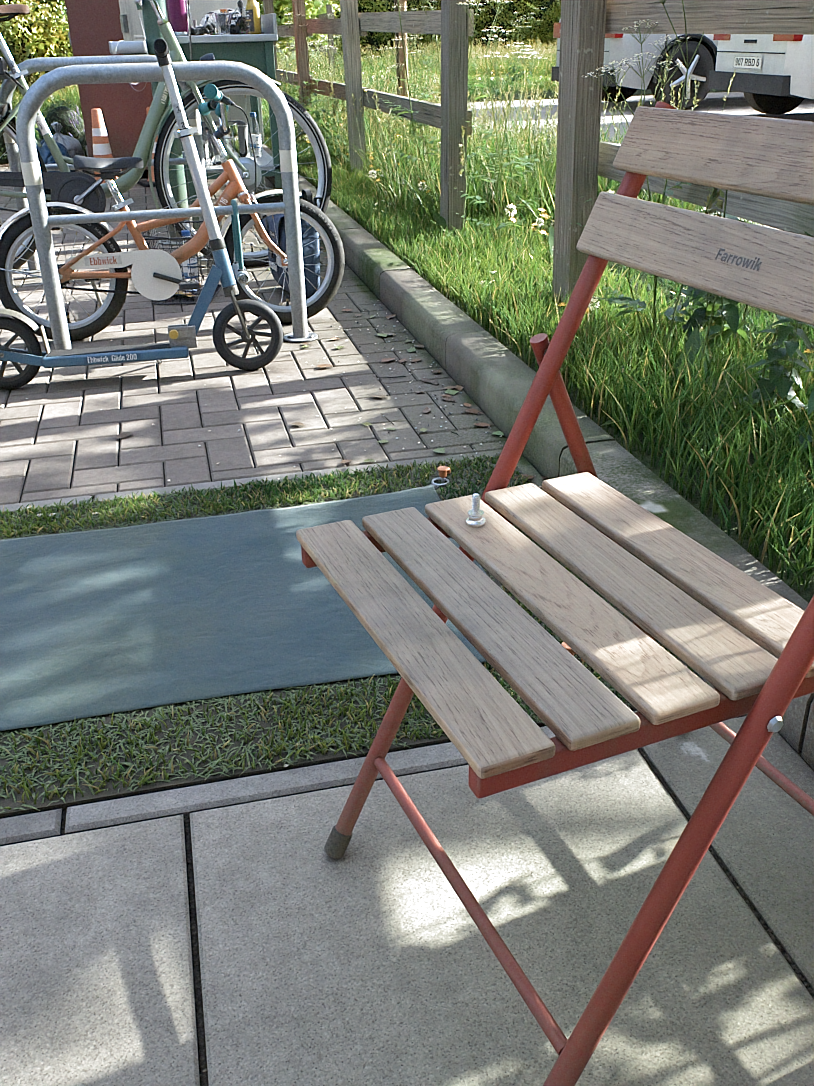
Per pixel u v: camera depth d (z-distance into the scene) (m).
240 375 2.872
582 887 1.140
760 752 0.726
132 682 1.509
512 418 2.355
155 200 4.034
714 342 2.215
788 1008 0.994
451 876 0.982
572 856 1.183
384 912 1.113
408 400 2.647
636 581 0.869
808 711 1.324
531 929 1.088
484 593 0.855
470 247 3.614
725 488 1.754
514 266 3.345
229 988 1.029
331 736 1.387
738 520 1.699
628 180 0.976
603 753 0.706
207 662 1.552
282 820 1.247
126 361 2.782
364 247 4.010
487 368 2.557
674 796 1.280
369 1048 0.965
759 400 1.971
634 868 1.164
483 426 2.451
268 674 1.518
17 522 2.016
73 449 2.389
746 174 0.825
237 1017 0.999
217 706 1.458
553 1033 0.826
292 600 1.716
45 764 1.340
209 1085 0.937
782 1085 0.922
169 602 1.719
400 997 1.015
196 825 1.242
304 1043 0.971
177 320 3.441
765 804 1.254
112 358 2.770
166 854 1.199
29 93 2.724
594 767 1.324
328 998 1.016
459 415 2.537
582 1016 0.800
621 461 1.993
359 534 0.960
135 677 1.520
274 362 2.979
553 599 0.844
